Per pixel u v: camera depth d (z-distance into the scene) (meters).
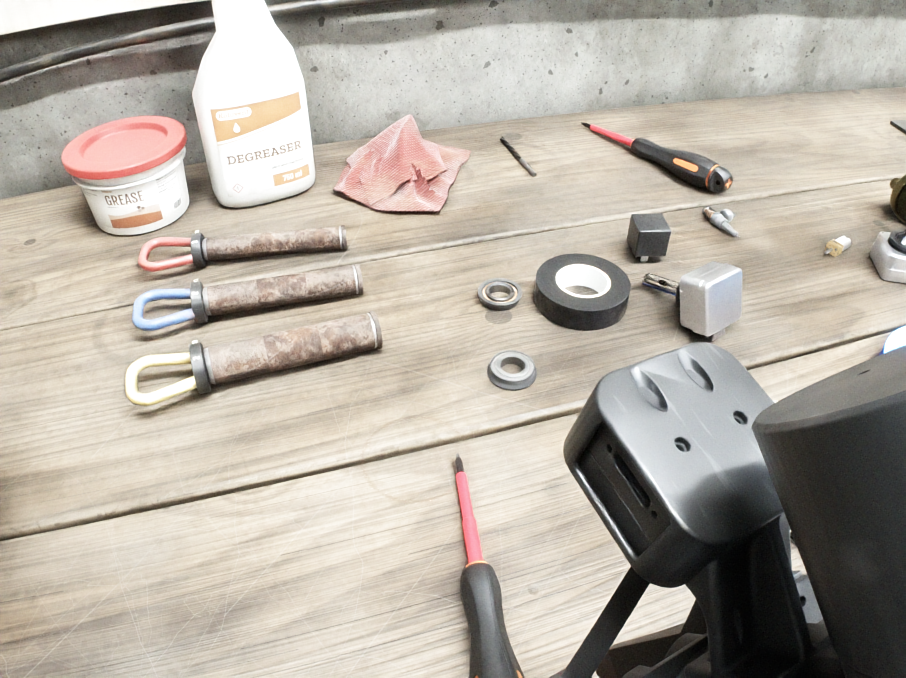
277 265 0.568
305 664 0.318
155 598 0.341
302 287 0.513
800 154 0.740
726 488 0.144
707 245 0.594
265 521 0.380
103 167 0.551
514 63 0.755
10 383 0.461
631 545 0.157
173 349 0.489
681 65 0.817
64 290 0.544
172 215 0.615
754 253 0.586
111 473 0.403
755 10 0.795
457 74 0.744
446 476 0.405
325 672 0.315
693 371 0.169
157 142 0.599
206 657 0.318
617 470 0.156
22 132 0.636
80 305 0.528
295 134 0.614
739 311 0.495
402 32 0.696
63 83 0.621
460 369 0.475
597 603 0.343
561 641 0.327
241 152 0.598
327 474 0.406
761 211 0.641
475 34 0.720
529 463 0.412
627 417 0.152
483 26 0.717
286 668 0.316
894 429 0.082
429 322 0.513
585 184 0.674
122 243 0.596
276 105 0.587
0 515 0.377
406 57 0.715
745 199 0.664
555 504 0.390
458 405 0.449
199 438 0.426
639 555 0.155
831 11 0.825
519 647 0.325
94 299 0.534
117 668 0.312
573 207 0.640
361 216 0.627
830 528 0.094
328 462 0.414
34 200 0.660
